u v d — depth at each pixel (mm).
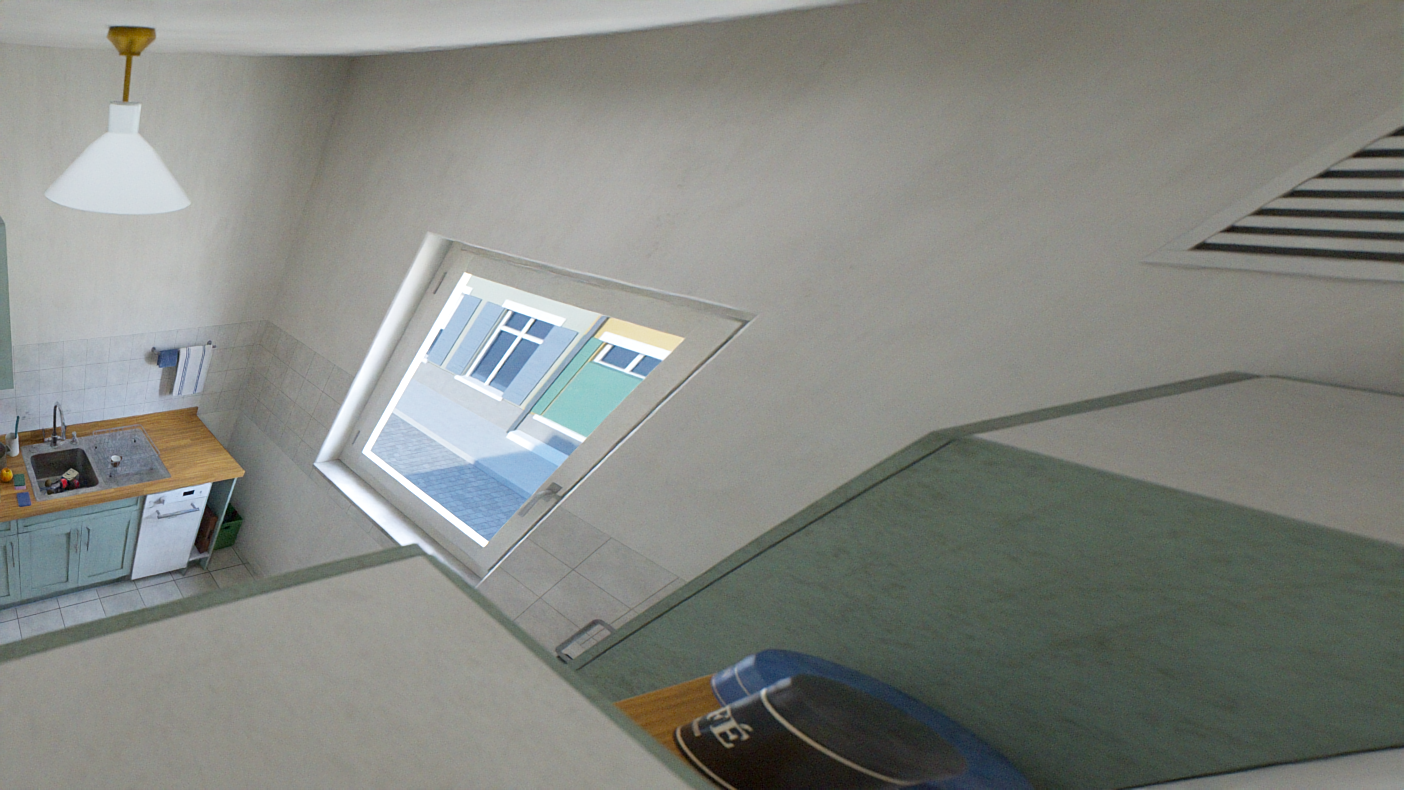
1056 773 750
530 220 1614
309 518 2723
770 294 1235
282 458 2873
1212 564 665
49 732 378
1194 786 657
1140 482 686
